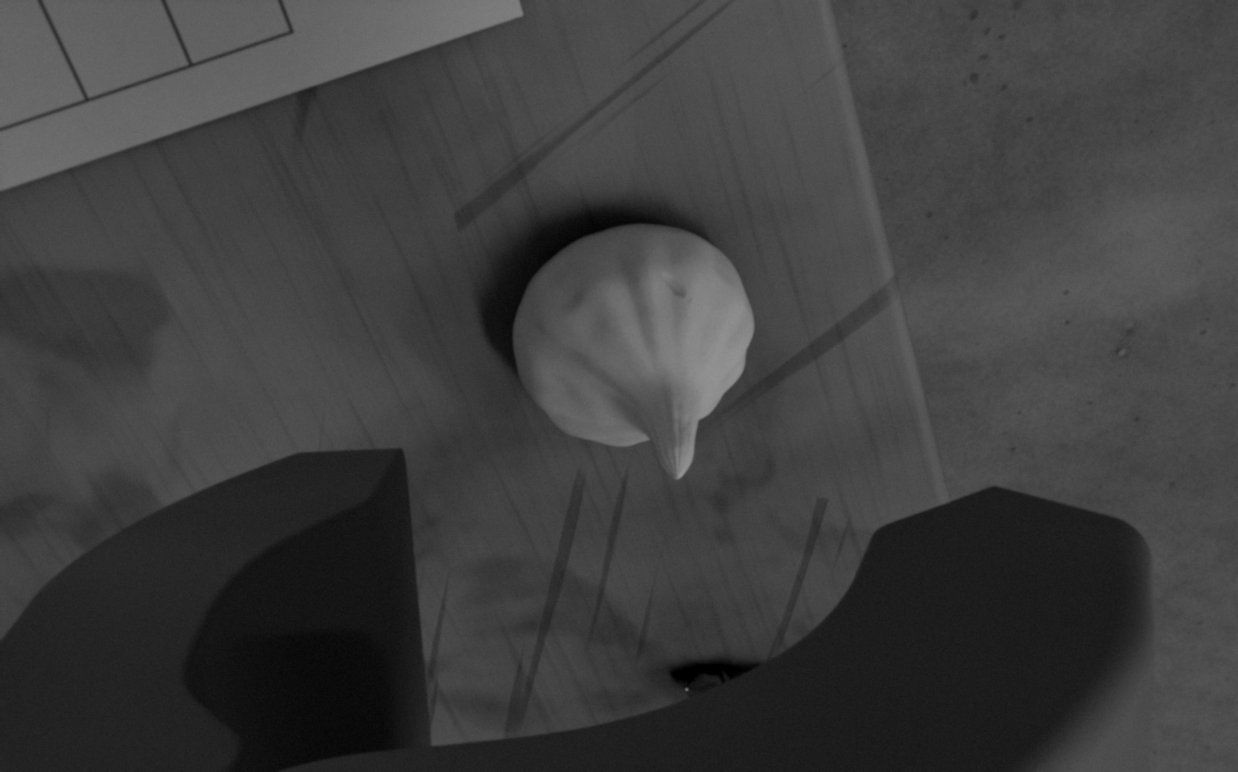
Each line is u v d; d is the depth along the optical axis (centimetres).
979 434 165.2
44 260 30.7
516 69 30.7
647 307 31.7
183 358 32.5
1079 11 141.7
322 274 32.2
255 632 18.8
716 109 32.1
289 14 28.5
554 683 39.4
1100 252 156.2
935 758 15.1
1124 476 172.7
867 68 140.2
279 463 22.4
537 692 39.4
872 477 38.1
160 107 28.9
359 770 15.2
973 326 157.7
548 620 38.3
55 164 29.1
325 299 32.5
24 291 31.0
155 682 16.5
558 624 38.4
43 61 28.0
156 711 16.1
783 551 38.7
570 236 32.9
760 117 32.4
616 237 32.2
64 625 17.4
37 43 27.9
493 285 33.1
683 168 32.6
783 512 38.1
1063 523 20.3
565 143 31.8
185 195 30.7
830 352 35.9
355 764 15.3
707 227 33.5
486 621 37.9
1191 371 166.8
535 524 36.7
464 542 36.5
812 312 35.2
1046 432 167.0
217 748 15.6
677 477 30.9
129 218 30.7
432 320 33.3
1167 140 150.9
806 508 38.1
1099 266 157.1
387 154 31.1
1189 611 186.3
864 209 34.1
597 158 32.1
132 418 33.0
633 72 31.3
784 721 15.6
